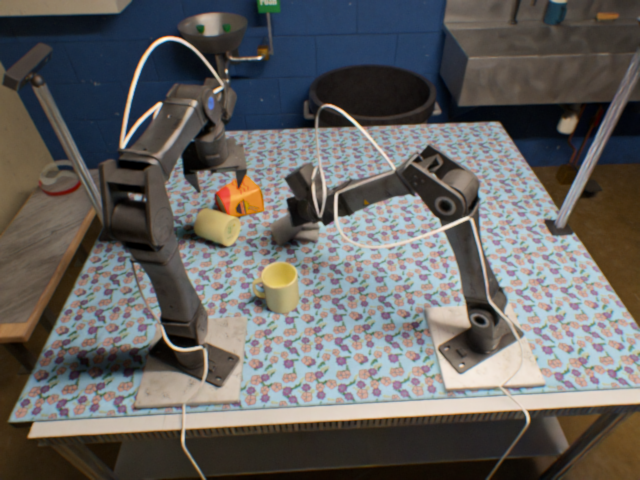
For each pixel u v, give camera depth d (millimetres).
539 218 1256
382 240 1196
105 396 875
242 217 1273
